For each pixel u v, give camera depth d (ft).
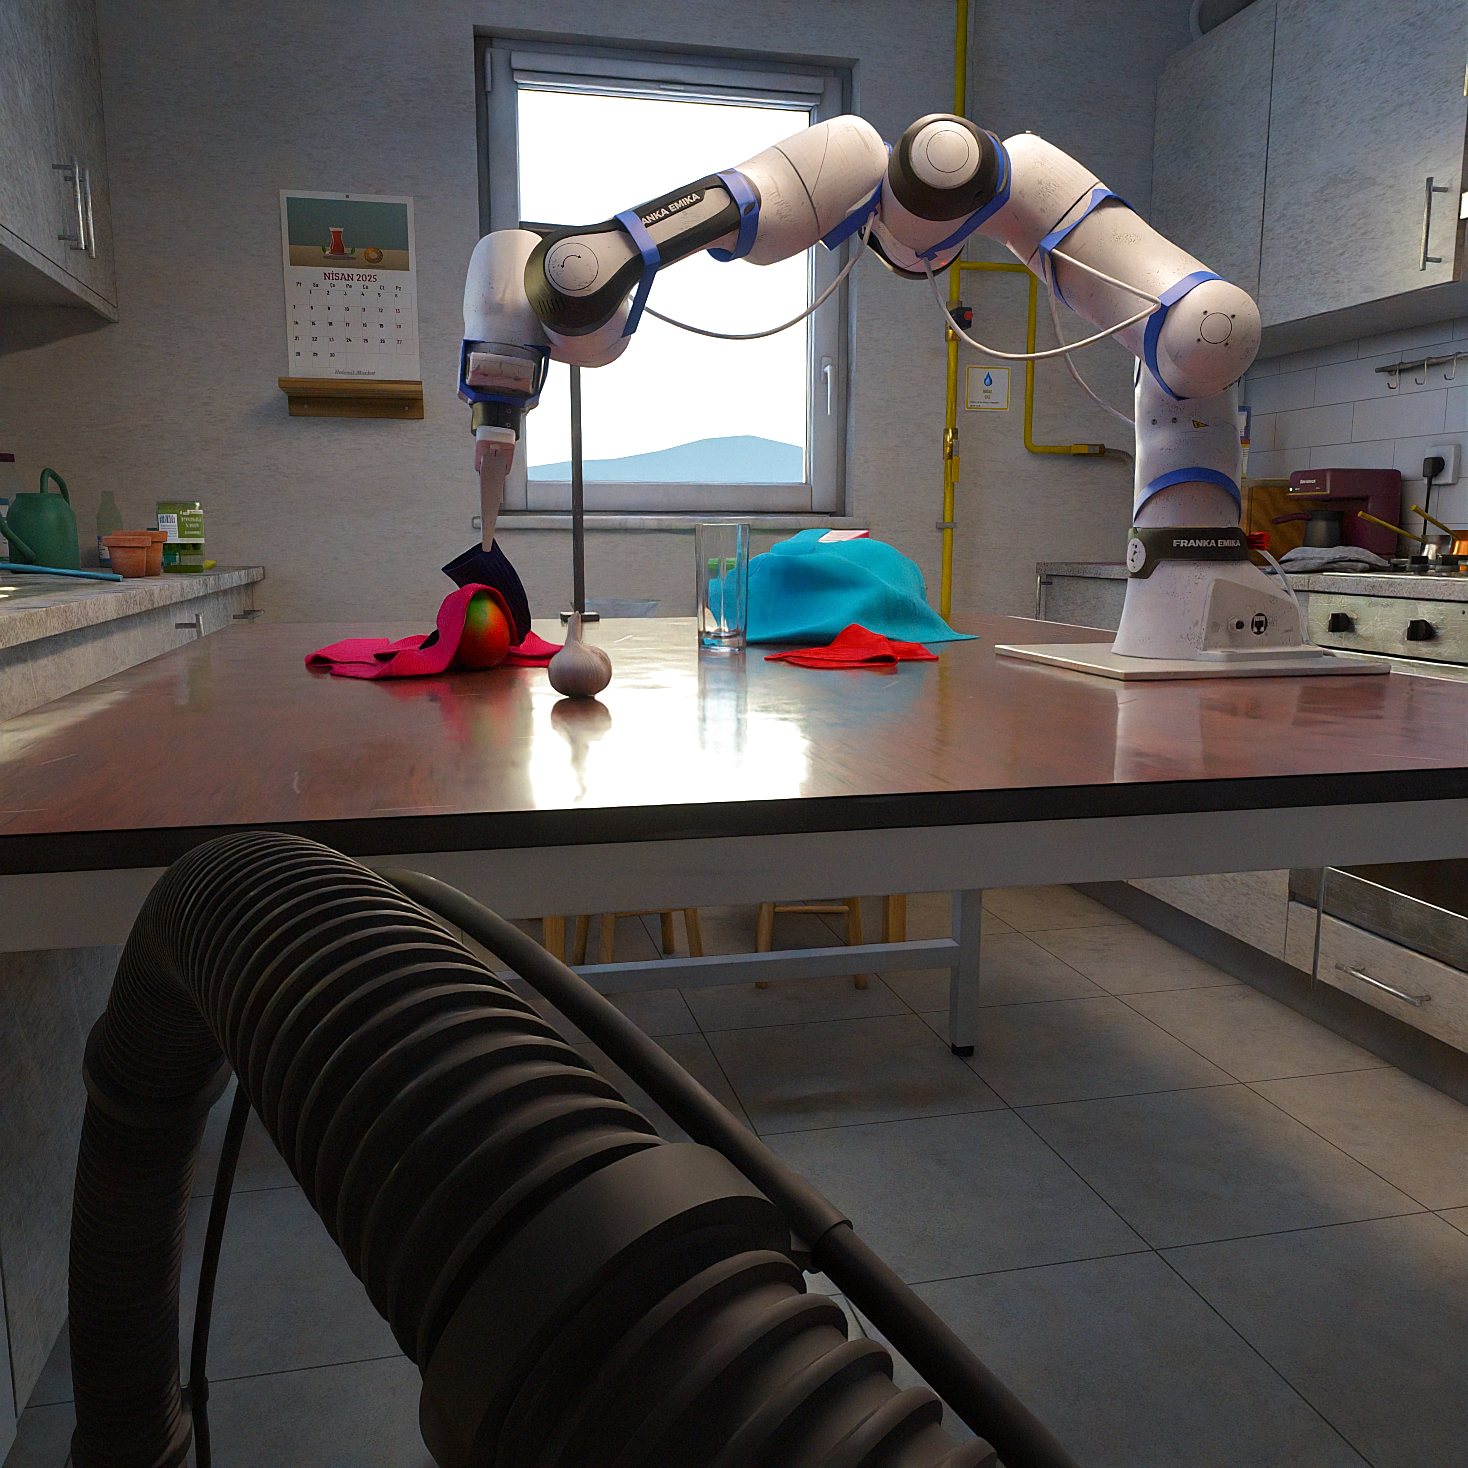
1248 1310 5.299
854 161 4.367
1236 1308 5.313
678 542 10.686
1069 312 11.150
